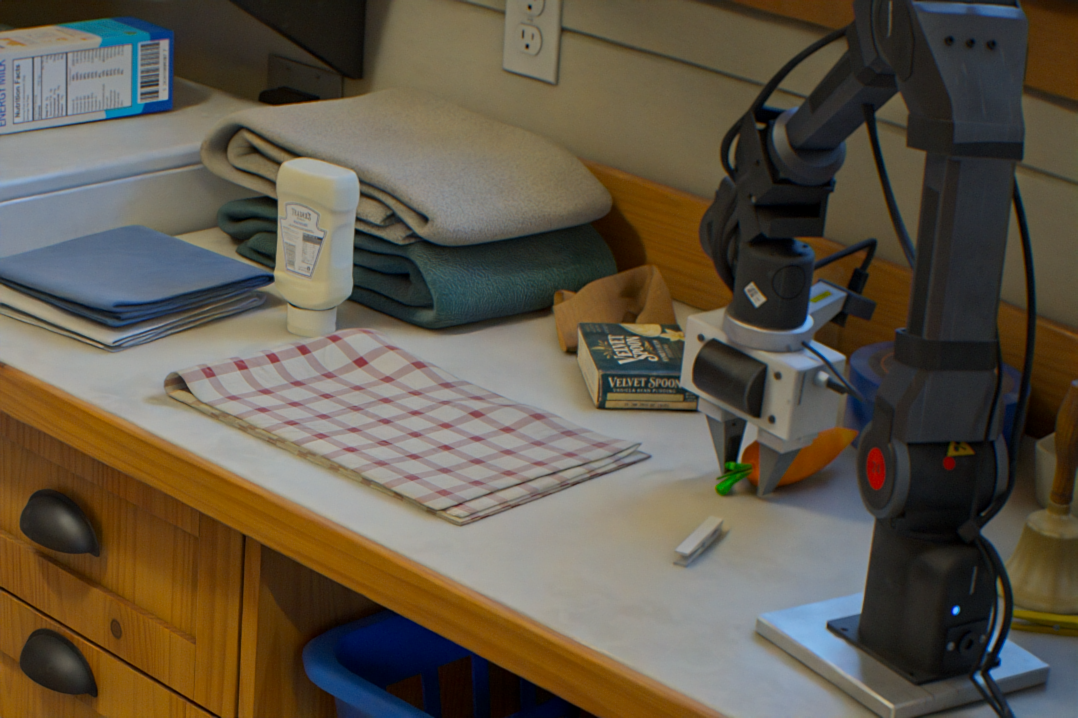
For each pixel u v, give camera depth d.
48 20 2.919
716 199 1.811
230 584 1.948
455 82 2.424
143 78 2.433
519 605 1.655
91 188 2.299
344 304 2.204
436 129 2.286
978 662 1.519
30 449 2.118
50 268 2.173
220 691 1.995
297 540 1.792
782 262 1.729
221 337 2.115
